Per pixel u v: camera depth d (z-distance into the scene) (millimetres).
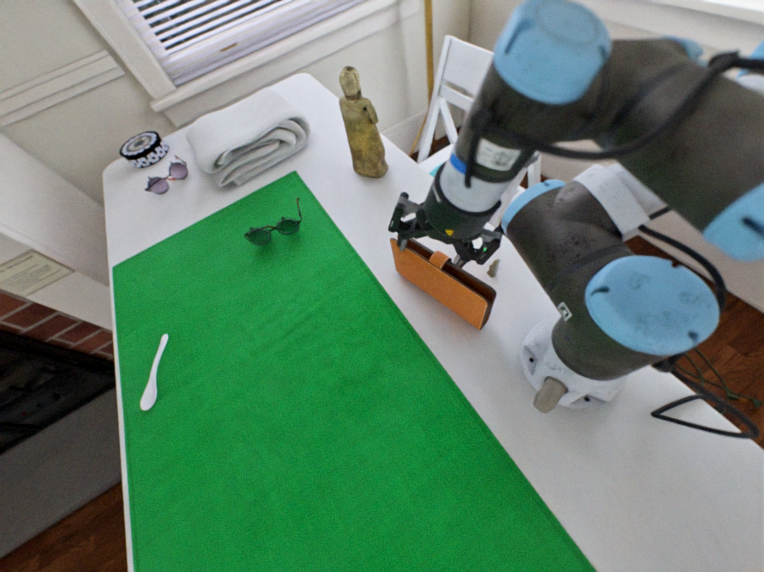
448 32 1473
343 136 801
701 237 1120
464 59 874
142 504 422
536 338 397
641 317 239
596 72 171
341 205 666
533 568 323
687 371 1028
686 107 162
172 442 459
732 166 152
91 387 1258
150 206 789
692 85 170
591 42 161
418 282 497
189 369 519
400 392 439
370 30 1275
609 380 329
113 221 784
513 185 875
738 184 150
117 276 671
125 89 1022
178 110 1125
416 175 674
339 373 469
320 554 360
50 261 840
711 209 162
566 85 167
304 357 493
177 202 778
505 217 368
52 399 1196
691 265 1200
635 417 376
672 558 310
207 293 600
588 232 296
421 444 400
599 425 378
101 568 1029
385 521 365
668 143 174
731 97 158
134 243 722
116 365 551
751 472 333
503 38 173
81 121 1020
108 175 910
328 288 556
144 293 630
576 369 333
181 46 1026
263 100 886
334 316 523
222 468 428
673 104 173
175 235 710
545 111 182
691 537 315
